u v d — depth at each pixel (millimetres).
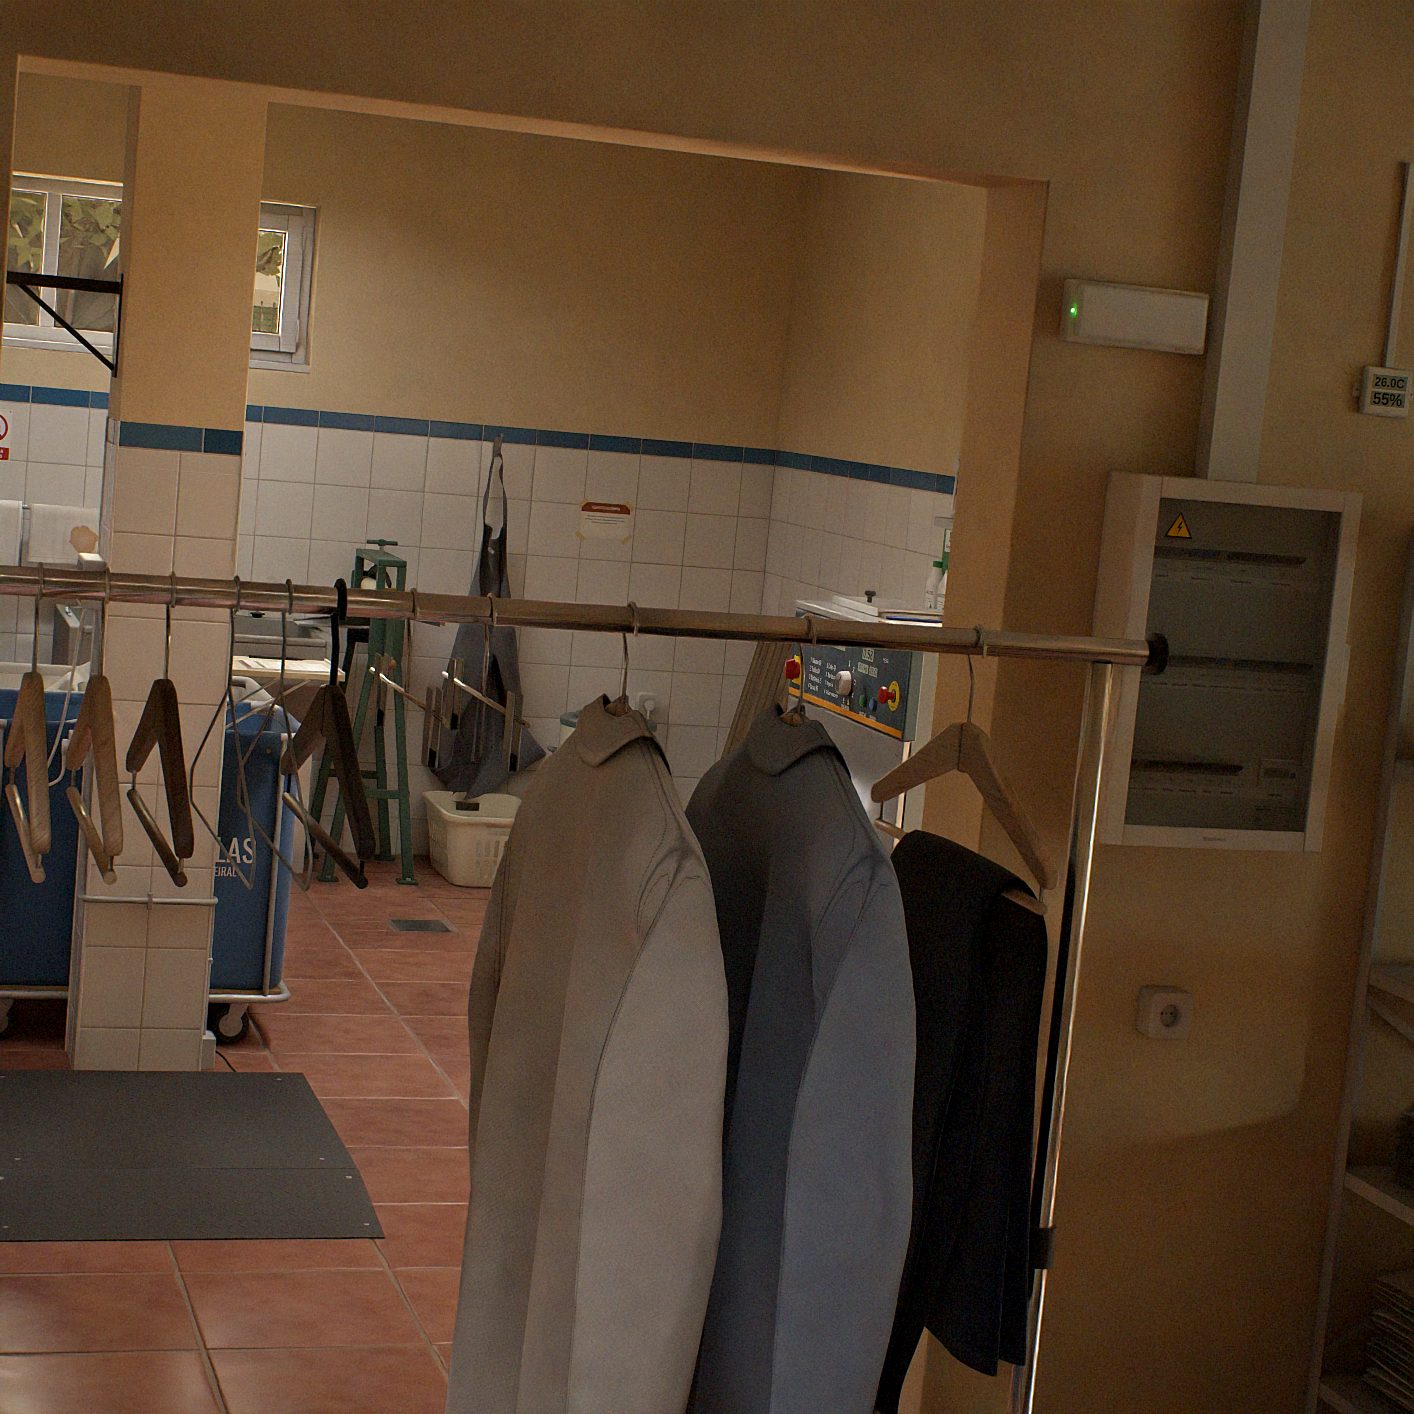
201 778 6602
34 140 9340
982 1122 2522
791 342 10185
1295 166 4440
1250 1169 4675
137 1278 5273
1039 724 4441
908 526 8961
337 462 9802
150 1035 6651
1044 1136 2620
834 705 6350
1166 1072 4600
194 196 6408
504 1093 2544
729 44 4130
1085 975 4529
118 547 6468
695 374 10156
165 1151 5963
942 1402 4559
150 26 3875
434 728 2274
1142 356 4405
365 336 9770
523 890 2543
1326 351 4503
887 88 4214
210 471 6507
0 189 3845
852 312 9574
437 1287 5378
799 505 10002
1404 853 4680
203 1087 6504
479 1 4009
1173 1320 4670
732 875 2558
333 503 9818
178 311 6434
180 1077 6574
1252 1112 4661
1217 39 4368
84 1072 6541
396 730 9436
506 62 4033
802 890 2355
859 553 9382
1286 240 4453
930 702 5941
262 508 9744
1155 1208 4630
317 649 9165
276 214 9679
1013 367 4406
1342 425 4531
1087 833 2585
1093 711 2572
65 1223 5521
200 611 6546
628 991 2208
